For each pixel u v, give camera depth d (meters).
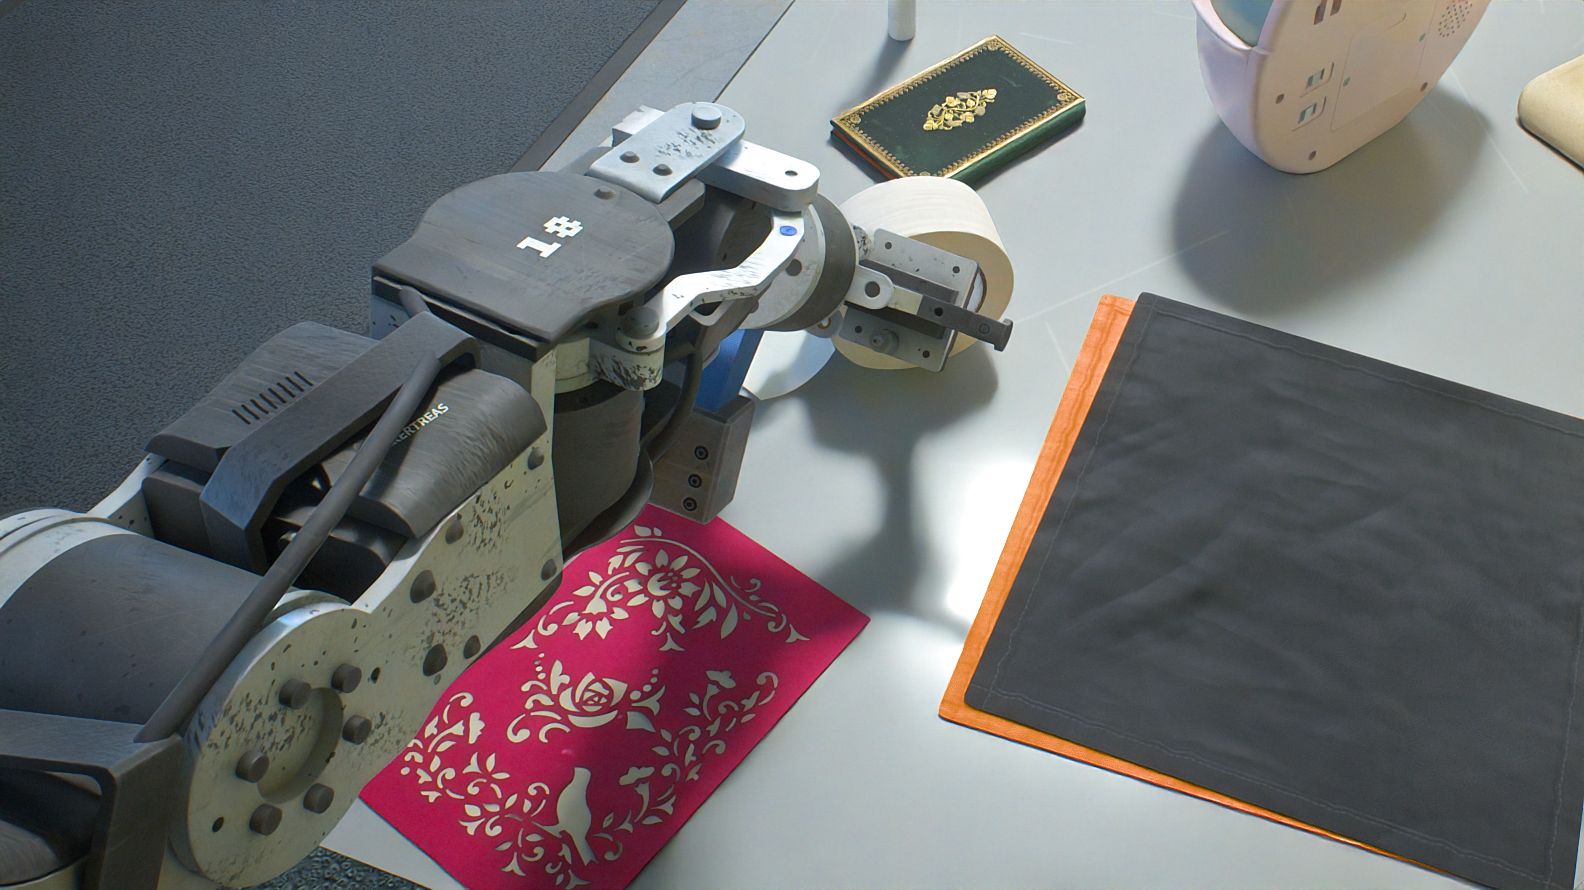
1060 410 0.736
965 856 0.588
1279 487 0.713
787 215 0.498
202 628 0.323
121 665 0.318
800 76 0.891
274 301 1.789
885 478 0.704
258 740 0.322
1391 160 0.877
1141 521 0.695
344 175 1.935
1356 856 0.599
